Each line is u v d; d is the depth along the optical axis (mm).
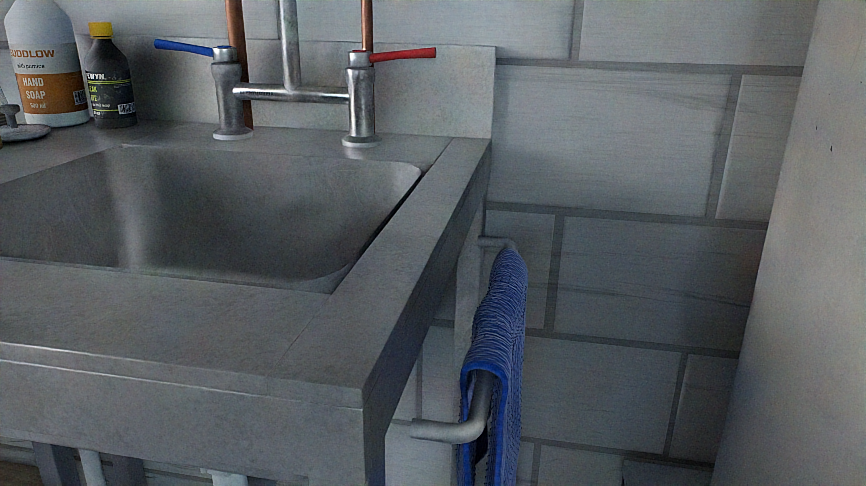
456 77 818
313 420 314
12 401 351
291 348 335
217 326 356
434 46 809
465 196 623
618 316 910
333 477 325
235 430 326
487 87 814
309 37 851
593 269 892
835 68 436
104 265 760
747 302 865
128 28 898
